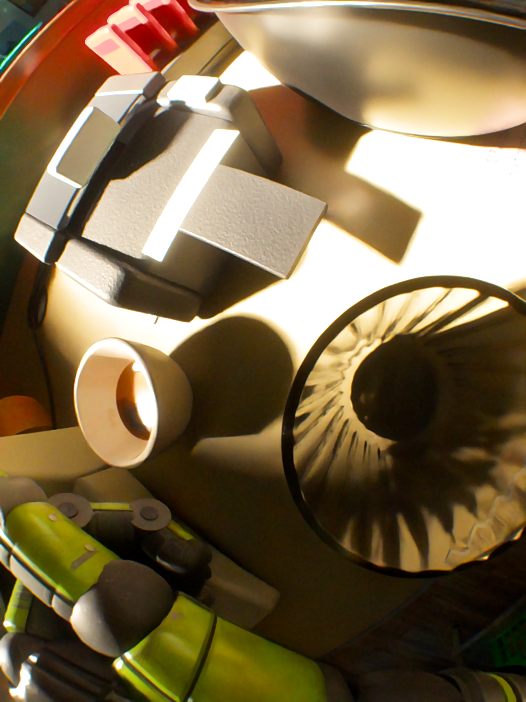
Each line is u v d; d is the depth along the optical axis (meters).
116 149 0.196
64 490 0.153
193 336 0.186
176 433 0.143
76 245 0.122
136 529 0.067
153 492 0.192
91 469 0.174
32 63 0.132
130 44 0.139
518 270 0.110
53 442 0.173
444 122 0.092
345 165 0.152
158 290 0.137
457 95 0.068
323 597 0.135
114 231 0.122
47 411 0.260
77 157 0.098
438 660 0.627
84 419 0.151
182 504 0.181
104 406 0.164
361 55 0.068
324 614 0.133
